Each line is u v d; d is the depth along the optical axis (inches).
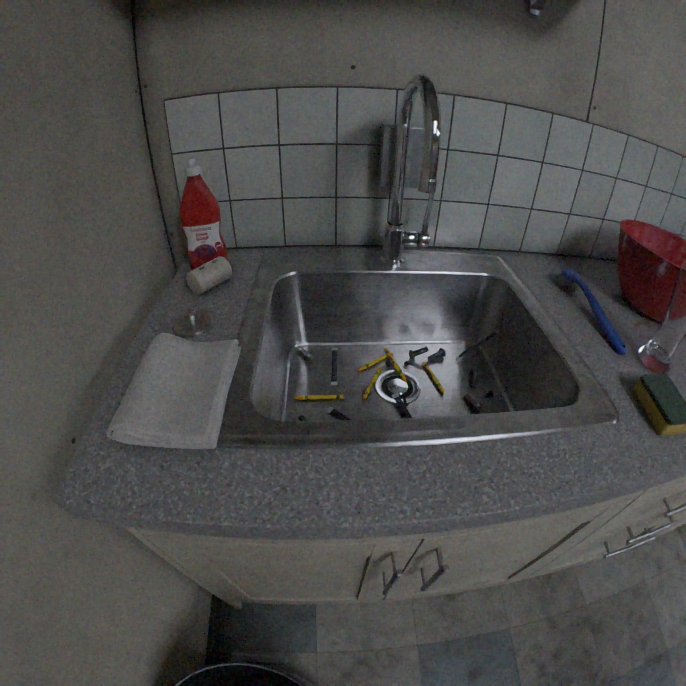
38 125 11.78
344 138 24.43
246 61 20.38
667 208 27.36
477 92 22.23
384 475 13.96
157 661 19.12
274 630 34.12
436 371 28.19
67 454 15.36
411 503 12.97
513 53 20.01
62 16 10.50
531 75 21.01
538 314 23.02
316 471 14.06
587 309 24.01
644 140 23.20
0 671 6.47
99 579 15.78
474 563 25.07
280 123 23.43
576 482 13.25
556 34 18.55
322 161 25.54
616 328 22.23
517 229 29.62
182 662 22.93
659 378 16.41
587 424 15.54
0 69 8.22
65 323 15.91
